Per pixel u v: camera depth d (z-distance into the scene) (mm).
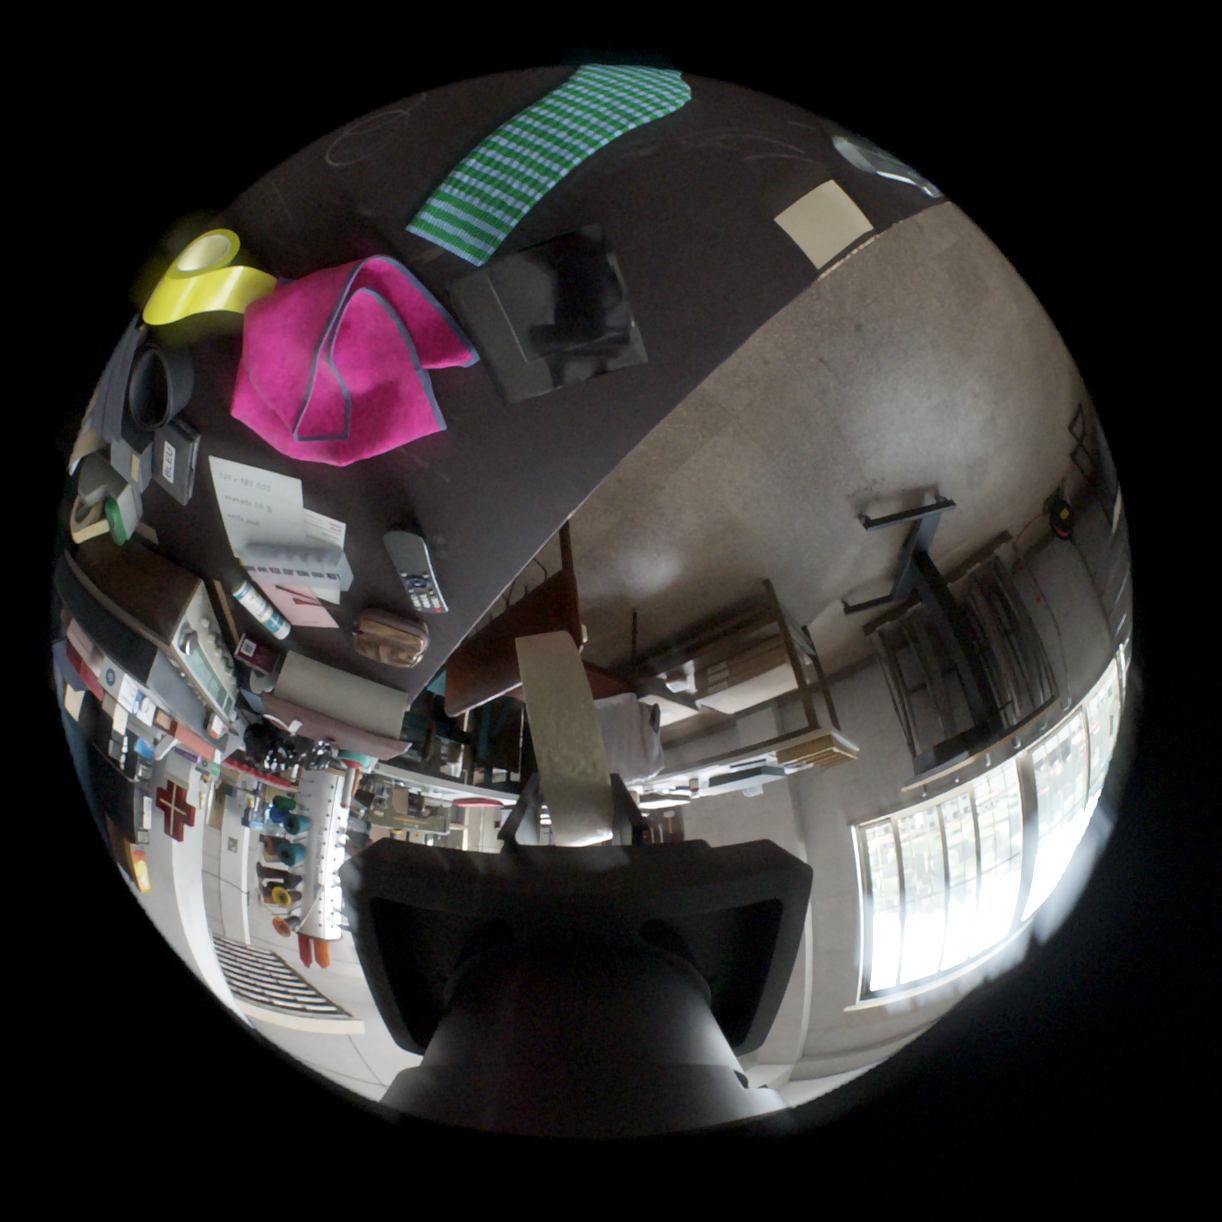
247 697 626
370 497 309
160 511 259
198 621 373
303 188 63
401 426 237
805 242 136
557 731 132
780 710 2793
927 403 817
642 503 1257
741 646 1640
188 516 281
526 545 371
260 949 1072
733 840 2617
